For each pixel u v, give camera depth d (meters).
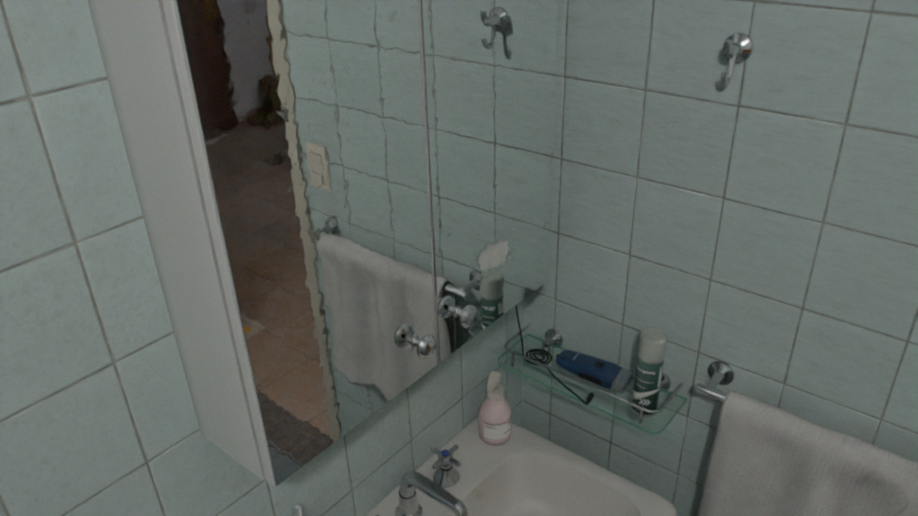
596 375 1.350
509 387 1.569
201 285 0.741
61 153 0.681
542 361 1.428
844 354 1.107
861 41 0.924
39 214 0.681
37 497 0.760
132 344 0.802
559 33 1.205
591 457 1.566
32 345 0.711
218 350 0.778
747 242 1.138
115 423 0.812
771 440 1.154
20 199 0.663
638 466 1.486
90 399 0.779
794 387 1.186
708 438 1.341
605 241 1.315
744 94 1.049
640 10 1.099
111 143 0.717
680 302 1.263
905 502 1.040
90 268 0.737
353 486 1.214
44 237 0.691
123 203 0.746
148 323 0.810
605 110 1.208
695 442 1.365
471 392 1.443
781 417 1.137
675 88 1.113
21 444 0.730
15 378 0.706
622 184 1.244
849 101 0.962
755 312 1.177
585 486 1.346
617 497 1.302
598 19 1.150
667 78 1.115
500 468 1.365
